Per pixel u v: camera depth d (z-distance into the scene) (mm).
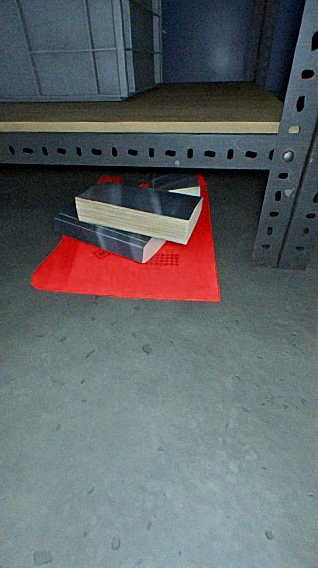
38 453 239
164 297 390
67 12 474
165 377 294
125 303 386
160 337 336
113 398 277
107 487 219
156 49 735
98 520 203
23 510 209
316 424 252
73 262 449
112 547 192
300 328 342
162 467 229
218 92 641
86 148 377
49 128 373
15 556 189
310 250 411
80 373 300
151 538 195
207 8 1055
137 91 582
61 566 185
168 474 225
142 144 362
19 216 618
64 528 200
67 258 464
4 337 343
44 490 218
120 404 272
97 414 264
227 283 414
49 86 546
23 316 371
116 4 447
